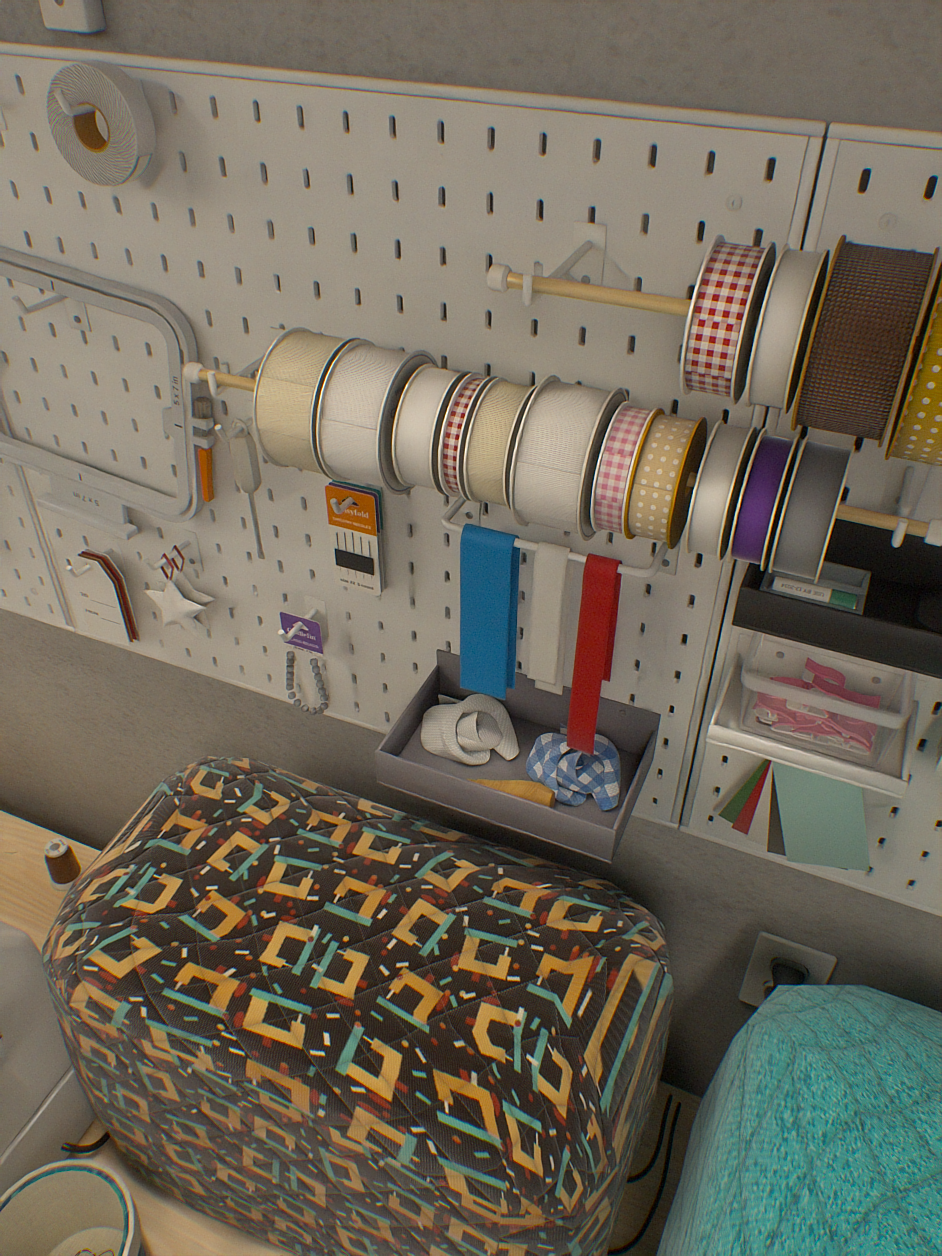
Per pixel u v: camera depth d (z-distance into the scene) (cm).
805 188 51.9
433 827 85.1
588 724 73.4
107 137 62.3
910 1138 61.0
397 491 62.0
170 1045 75.2
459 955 73.8
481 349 65.3
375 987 72.3
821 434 59.3
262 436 61.3
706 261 45.2
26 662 116.9
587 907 77.5
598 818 75.9
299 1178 78.3
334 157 61.6
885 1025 67.9
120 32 64.8
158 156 66.7
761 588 59.9
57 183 71.5
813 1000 71.5
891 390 42.9
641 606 72.4
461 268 62.5
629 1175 96.5
